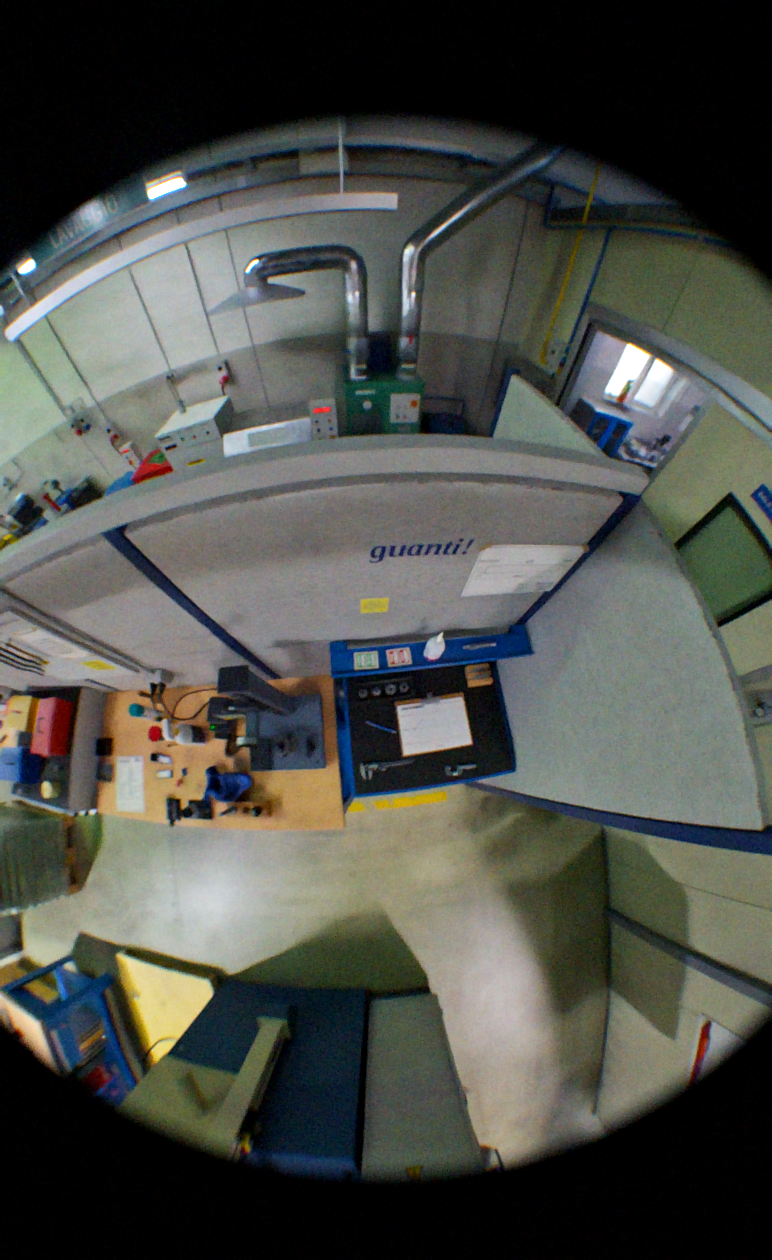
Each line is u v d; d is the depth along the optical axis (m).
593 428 2.272
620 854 1.453
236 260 0.922
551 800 0.844
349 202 0.397
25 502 1.798
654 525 0.399
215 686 1.259
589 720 0.661
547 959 1.305
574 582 0.683
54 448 1.699
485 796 1.868
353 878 1.639
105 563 0.419
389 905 1.561
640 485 0.375
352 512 0.444
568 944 1.341
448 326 1.664
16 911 0.669
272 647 0.932
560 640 0.780
